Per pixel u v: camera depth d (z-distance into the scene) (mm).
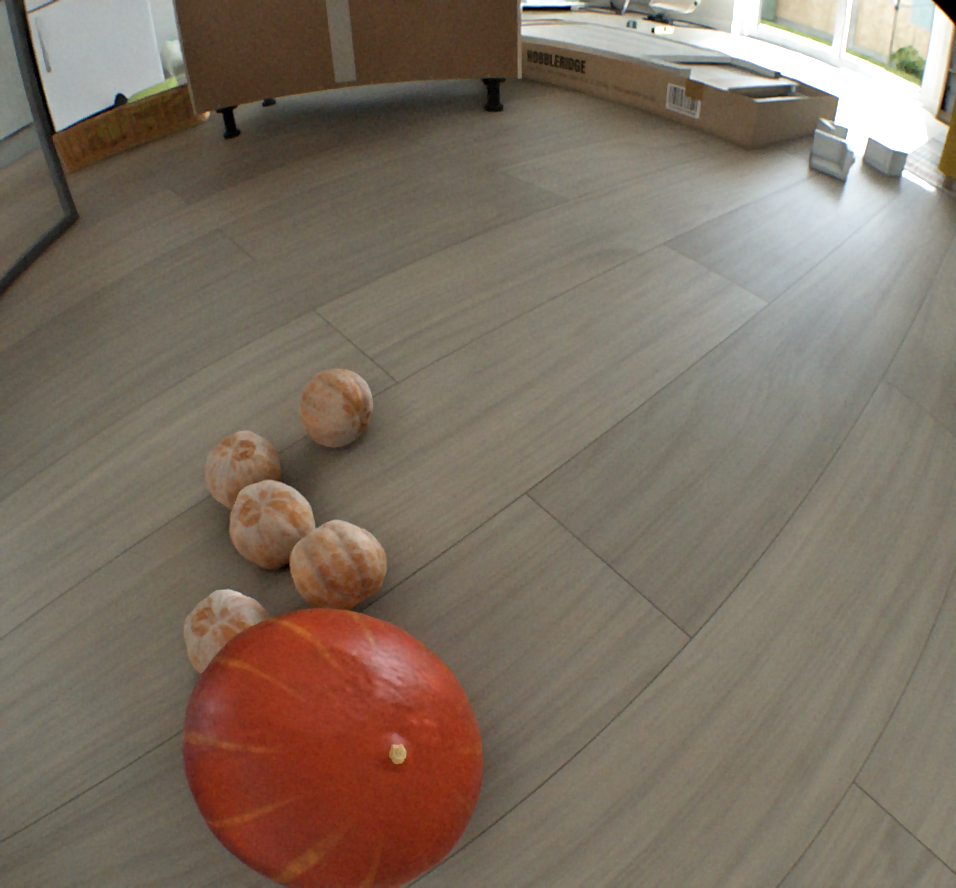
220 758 205
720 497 465
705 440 507
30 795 291
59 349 659
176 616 406
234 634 341
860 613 380
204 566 436
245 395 567
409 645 275
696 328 617
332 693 230
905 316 654
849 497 456
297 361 598
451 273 698
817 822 279
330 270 719
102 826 287
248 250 778
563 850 293
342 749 214
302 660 238
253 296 691
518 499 472
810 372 568
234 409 555
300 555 373
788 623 383
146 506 477
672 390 551
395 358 593
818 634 374
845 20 2650
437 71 1081
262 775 200
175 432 538
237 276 729
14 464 519
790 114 1119
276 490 417
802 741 321
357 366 587
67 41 1551
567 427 522
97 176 1214
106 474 504
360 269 715
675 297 658
